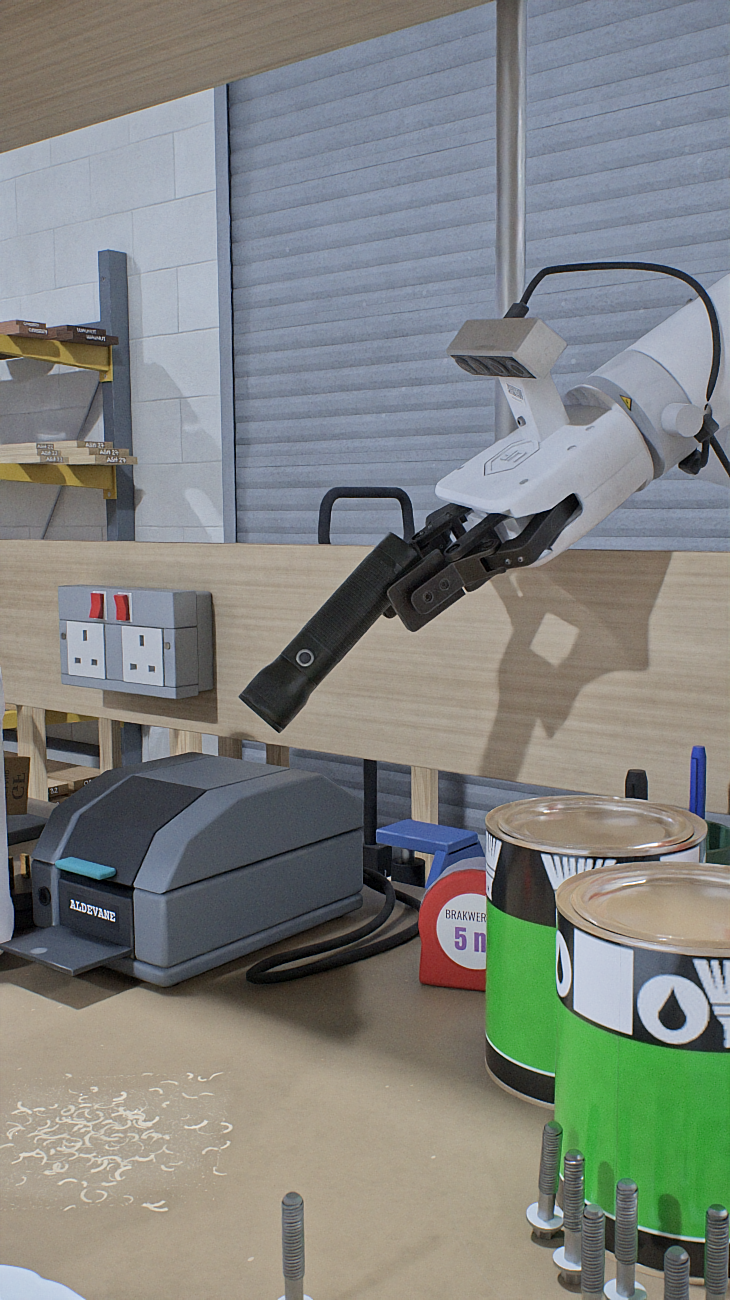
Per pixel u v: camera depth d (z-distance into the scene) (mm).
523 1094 602
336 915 855
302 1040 672
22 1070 639
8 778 1052
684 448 735
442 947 738
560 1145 478
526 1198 517
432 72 3529
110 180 4454
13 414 4945
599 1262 420
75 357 4295
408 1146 560
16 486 4979
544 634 817
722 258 3036
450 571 701
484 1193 521
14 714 4196
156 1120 584
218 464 4252
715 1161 453
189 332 4278
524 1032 598
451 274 3540
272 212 3946
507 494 686
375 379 3734
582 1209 457
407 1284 461
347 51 3703
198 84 970
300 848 825
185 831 746
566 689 811
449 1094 609
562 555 803
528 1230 494
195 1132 574
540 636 819
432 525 749
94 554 1099
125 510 4504
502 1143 562
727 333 727
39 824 1089
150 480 4476
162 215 4305
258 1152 556
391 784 3813
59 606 1064
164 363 4371
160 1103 602
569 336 3312
